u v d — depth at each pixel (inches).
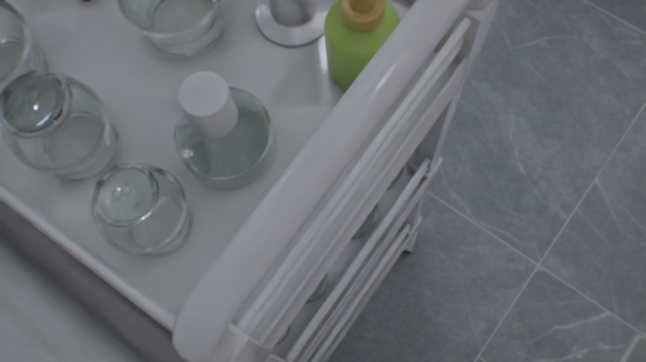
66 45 21.43
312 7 20.42
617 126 50.67
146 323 27.38
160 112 20.38
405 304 46.88
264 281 18.35
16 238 23.14
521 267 47.32
